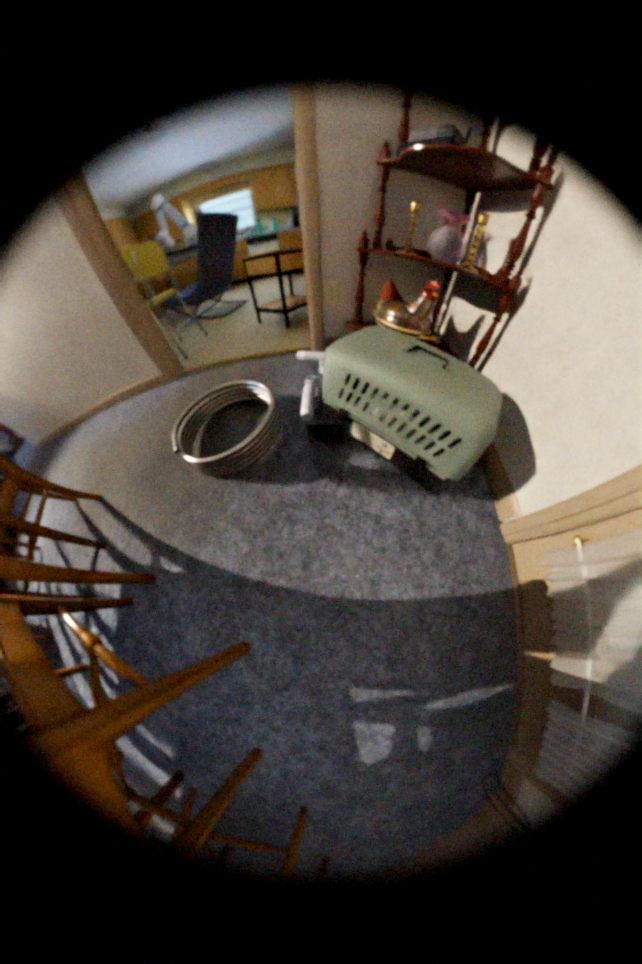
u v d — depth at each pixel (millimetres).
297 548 459
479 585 397
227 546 458
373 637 364
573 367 180
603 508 154
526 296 214
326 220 292
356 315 623
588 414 175
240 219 1417
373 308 619
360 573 431
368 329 416
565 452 248
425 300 385
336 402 483
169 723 204
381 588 414
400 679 311
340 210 259
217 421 648
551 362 230
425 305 398
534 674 212
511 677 259
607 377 112
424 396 314
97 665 113
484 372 470
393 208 237
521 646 294
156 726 185
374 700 290
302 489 525
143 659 290
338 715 273
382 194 186
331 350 381
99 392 682
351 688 308
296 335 943
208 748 187
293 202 1195
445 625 362
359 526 480
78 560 391
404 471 522
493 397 309
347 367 377
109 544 437
